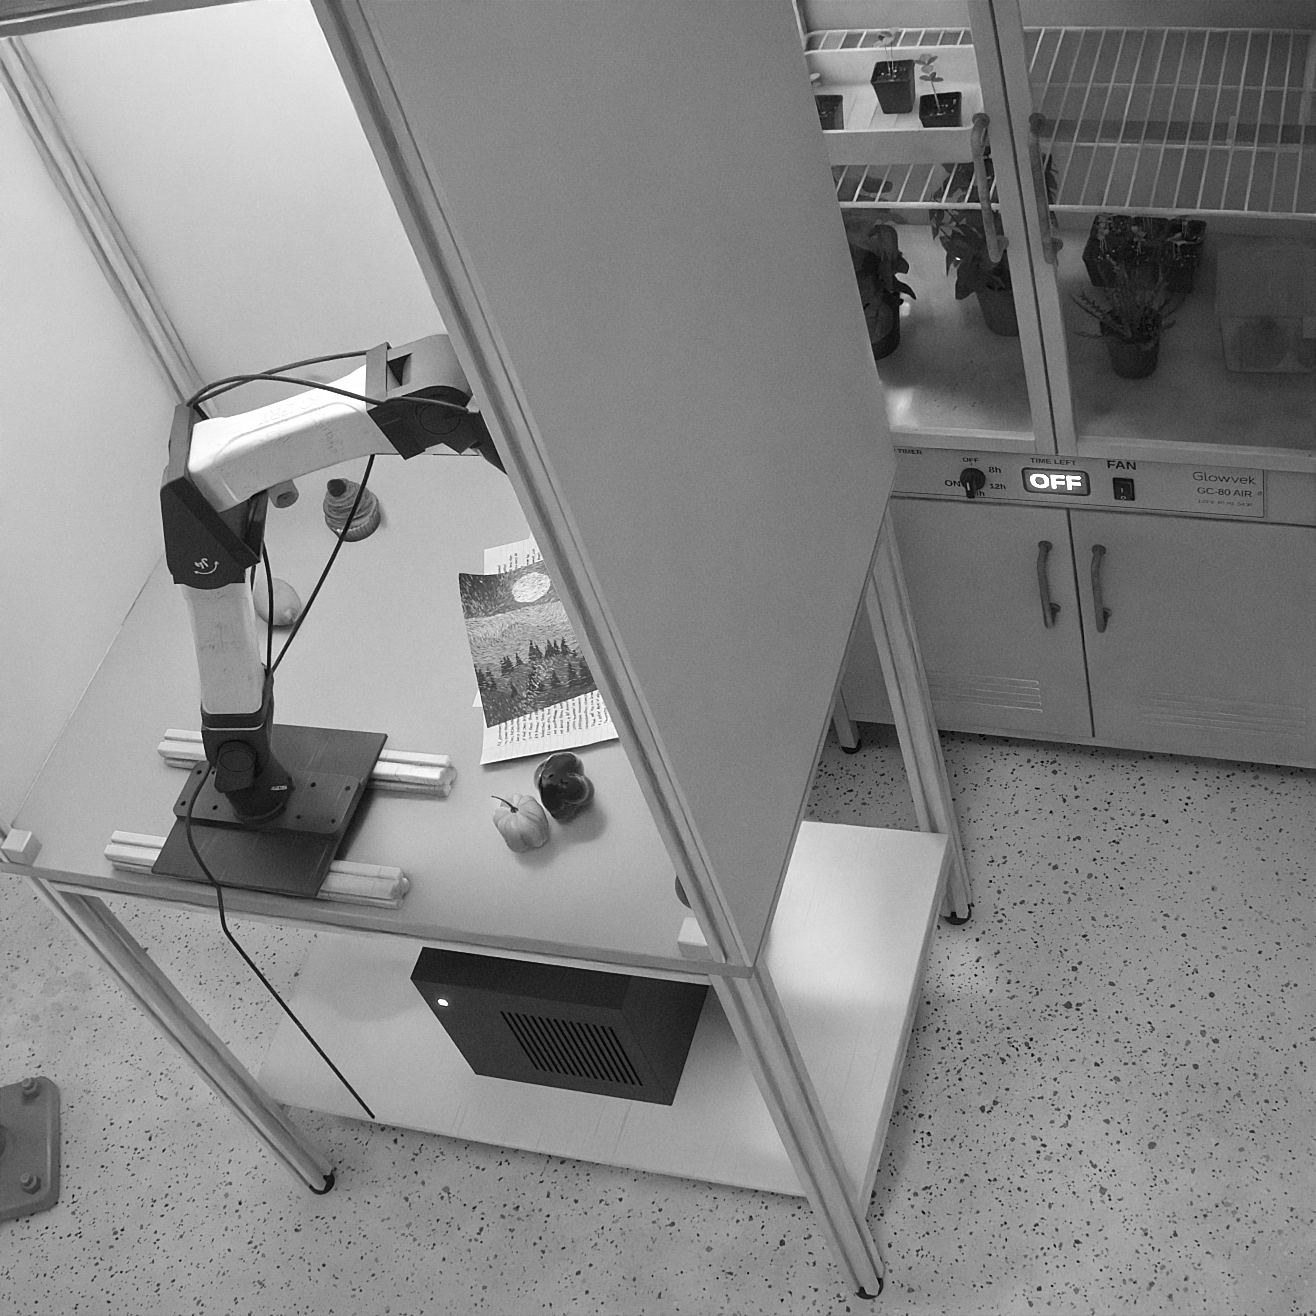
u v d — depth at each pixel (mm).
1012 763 2741
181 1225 2567
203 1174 2616
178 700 2018
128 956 2106
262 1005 2794
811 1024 2274
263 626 2061
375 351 1470
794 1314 2265
